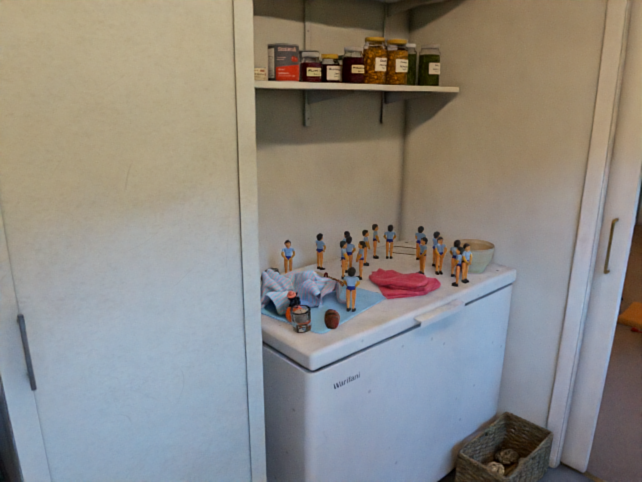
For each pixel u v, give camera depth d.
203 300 1.229
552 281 2.014
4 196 0.901
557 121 1.886
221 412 1.339
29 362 0.952
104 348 1.088
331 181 2.202
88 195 1.000
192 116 1.109
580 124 1.825
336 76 1.773
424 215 2.445
